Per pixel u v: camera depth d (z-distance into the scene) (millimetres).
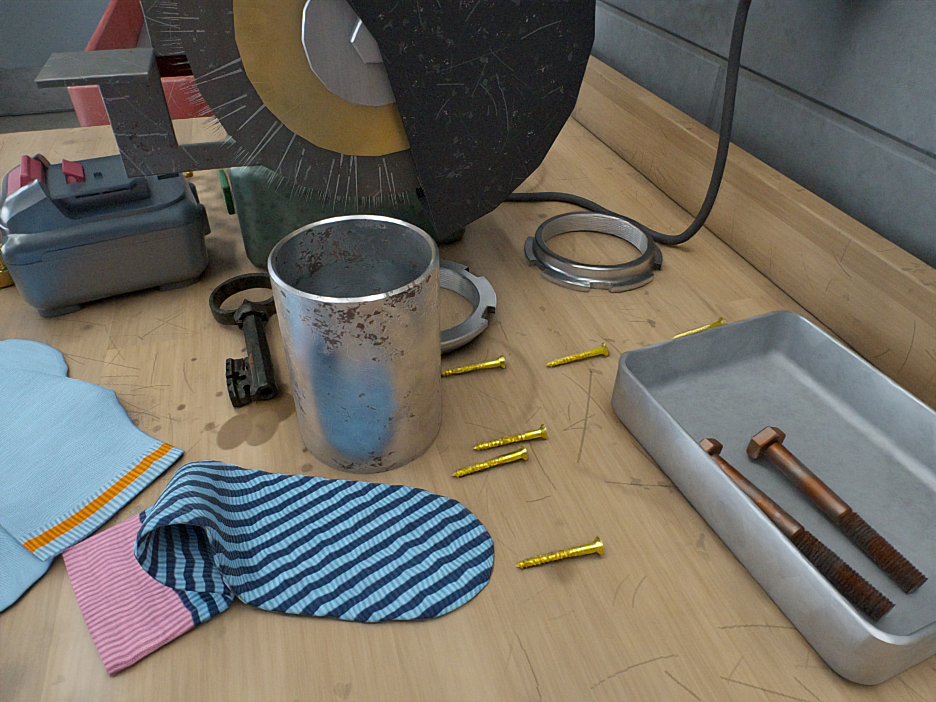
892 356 379
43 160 415
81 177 401
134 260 416
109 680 244
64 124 3141
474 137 359
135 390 367
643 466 329
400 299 268
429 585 271
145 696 240
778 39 472
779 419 352
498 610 268
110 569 275
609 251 494
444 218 384
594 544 286
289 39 324
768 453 319
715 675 249
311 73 336
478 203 384
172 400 361
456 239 496
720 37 530
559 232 511
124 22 1075
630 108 601
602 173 604
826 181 453
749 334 375
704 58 553
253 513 297
